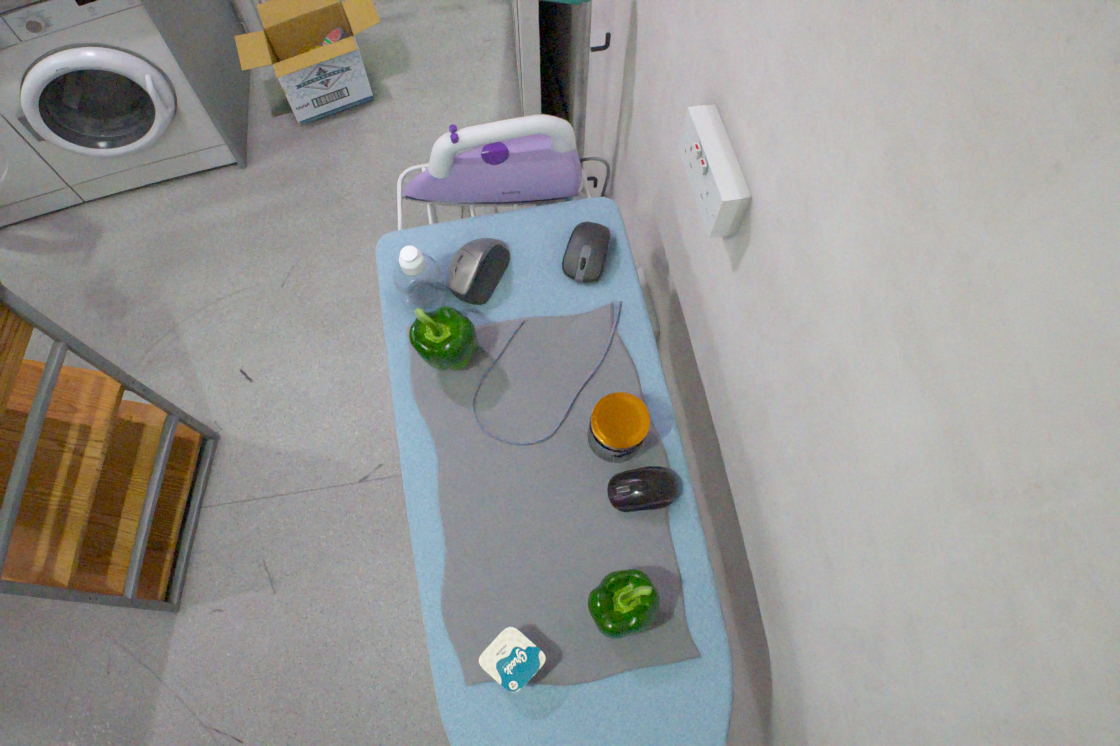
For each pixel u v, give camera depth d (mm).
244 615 1725
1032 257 375
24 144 1840
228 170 2206
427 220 2115
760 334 883
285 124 2264
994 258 412
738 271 920
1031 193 363
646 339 1022
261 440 1888
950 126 426
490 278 1043
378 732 1625
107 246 2121
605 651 874
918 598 575
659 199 1248
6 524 1077
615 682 861
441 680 866
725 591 1264
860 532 682
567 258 1040
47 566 1304
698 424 1272
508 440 970
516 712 850
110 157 2009
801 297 738
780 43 648
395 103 2279
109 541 1540
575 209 1099
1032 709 416
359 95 2240
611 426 887
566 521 934
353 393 1931
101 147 1909
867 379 623
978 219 421
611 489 927
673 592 898
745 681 1206
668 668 866
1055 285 359
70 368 1459
